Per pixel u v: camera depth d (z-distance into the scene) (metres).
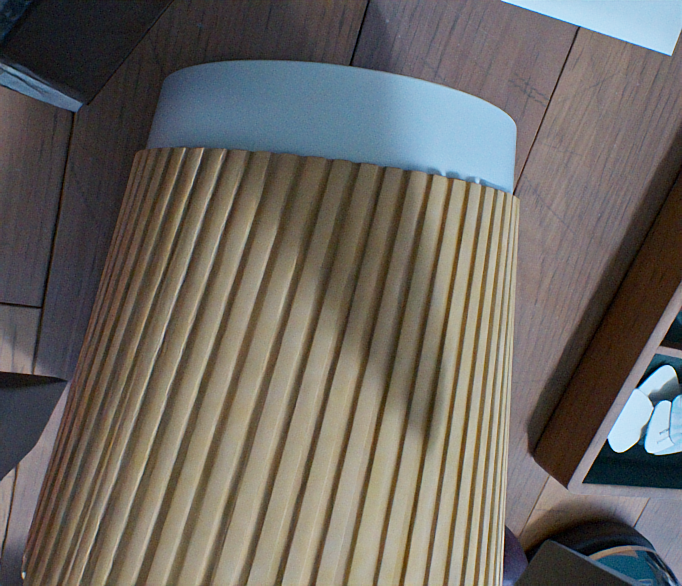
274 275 0.073
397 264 0.075
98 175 0.133
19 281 0.136
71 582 0.081
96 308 0.093
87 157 0.131
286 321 0.074
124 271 0.085
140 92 0.129
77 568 0.081
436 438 0.080
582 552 0.228
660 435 0.217
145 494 0.076
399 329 0.076
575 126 0.168
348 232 0.073
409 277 0.077
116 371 0.084
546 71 0.158
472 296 0.083
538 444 0.212
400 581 0.079
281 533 0.074
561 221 0.179
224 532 0.074
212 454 0.075
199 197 0.077
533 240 0.179
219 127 0.078
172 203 0.081
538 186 0.172
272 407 0.073
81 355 0.097
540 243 0.180
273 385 0.073
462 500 0.084
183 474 0.074
